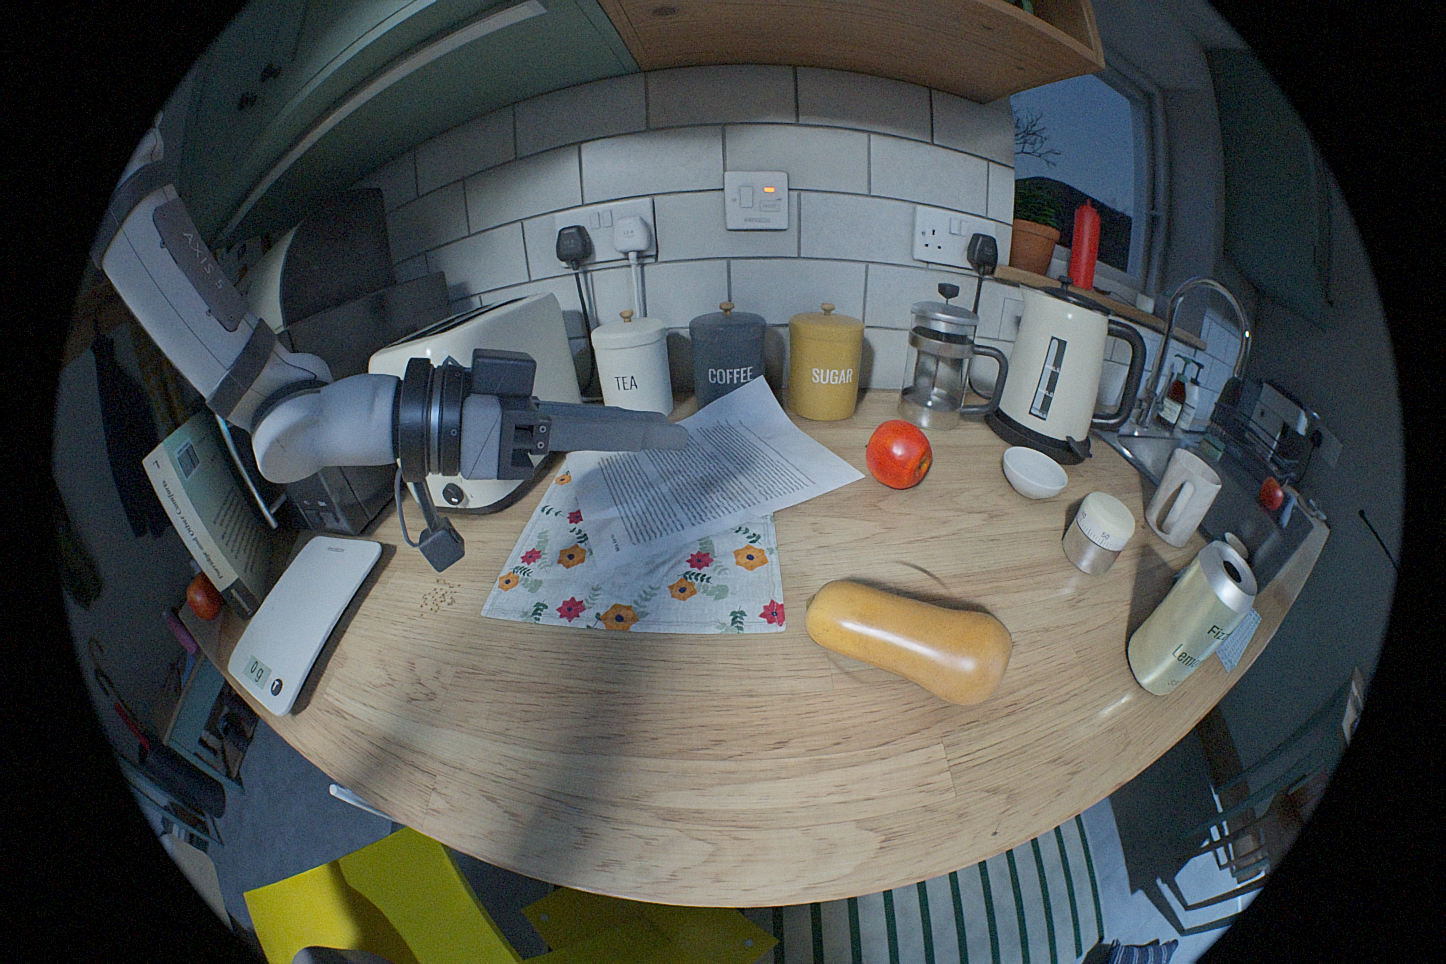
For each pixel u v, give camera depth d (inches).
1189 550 9.29
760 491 14.94
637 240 17.62
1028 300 15.13
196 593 5.36
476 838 4.66
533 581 11.29
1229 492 13.03
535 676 8.56
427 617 9.75
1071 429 14.95
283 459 4.18
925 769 6.21
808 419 20.07
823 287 20.23
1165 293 19.04
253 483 8.58
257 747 17.53
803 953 15.30
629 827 5.57
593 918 17.89
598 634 9.81
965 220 16.81
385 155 12.13
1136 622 7.67
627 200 17.10
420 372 5.87
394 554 12.05
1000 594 9.98
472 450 6.42
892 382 23.48
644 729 7.57
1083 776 4.68
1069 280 13.13
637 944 12.89
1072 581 9.79
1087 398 14.05
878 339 21.89
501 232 17.67
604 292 20.36
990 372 22.64
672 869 4.83
